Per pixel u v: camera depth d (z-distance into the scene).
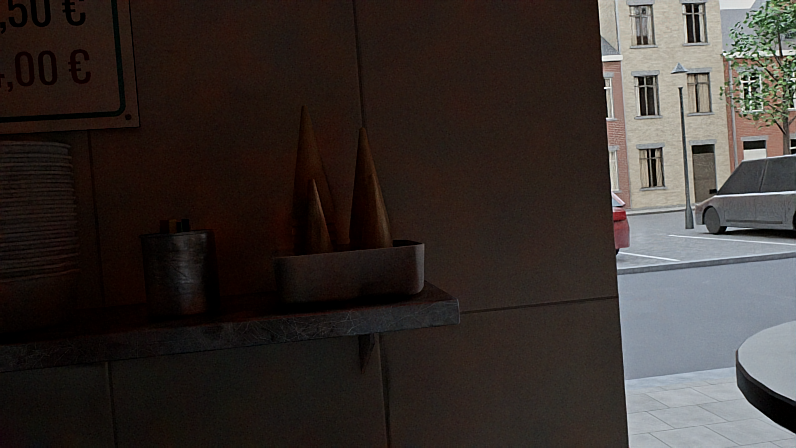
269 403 0.794
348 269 0.635
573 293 0.849
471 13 0.825
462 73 0.824
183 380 0.779
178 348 0.583
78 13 0.750
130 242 0.768
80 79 0.751
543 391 0.844
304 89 0.796
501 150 0.832
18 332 0.617
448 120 0.822
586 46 0.847
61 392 0.759
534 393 0.843
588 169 0.850
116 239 0.766
